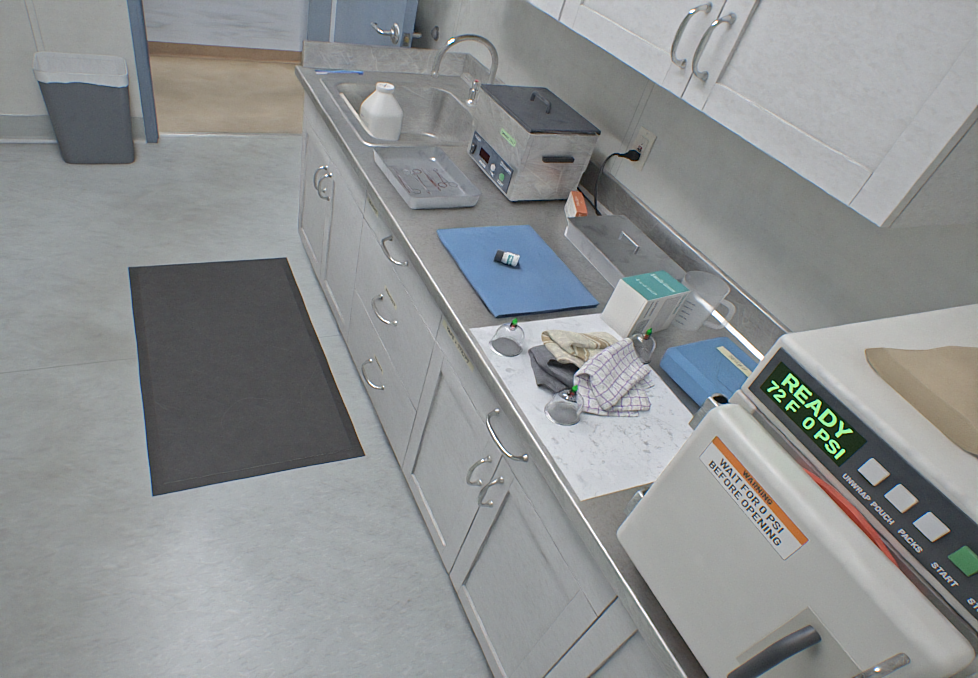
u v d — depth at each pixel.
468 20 2.496
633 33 1.236
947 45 0.767
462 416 1.502
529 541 1.288
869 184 0.865
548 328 1.383
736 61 1.037
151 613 1.591
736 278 1.516
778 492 0.669
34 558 1.638
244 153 3.514
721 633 0.771
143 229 2.804
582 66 1.914
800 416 0.703
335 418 2.182
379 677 1.580
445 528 1.709
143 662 1.504
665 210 1.693
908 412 0.649
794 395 0.707
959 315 0.837
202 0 4.214
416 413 1.766
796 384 0.703
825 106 0.914
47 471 1.830
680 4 1.123
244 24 4.414
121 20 2.958
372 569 1.797
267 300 2.585
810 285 1.345
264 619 1.634
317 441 2.092
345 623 1.666
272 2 4.379
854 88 0.873
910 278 1.161
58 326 2.267
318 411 2.191
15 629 1.506
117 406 2.053
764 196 1.415
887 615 0.579
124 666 1.490
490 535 1.454
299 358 2.369
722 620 0.766
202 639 1.568
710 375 1.265
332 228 2.321
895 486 0.619
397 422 1.923
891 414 0.640
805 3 0.918
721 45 1.048
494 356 1.277
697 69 1.068
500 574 1.435
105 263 2.579
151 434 1.990
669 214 1.682
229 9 4.312
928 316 0.818
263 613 1.645
